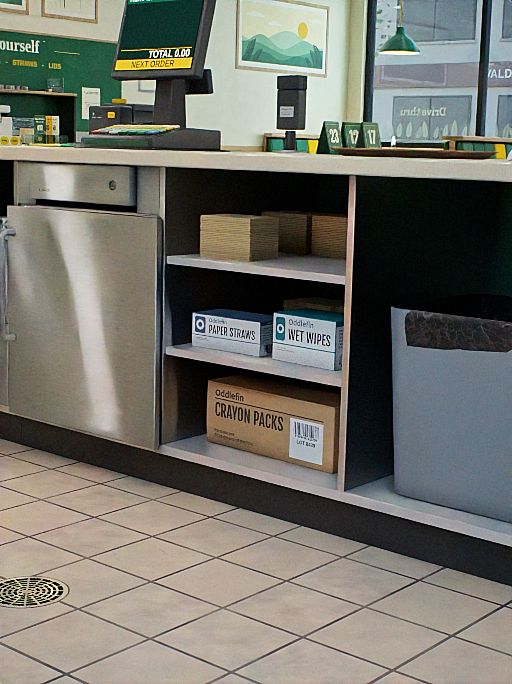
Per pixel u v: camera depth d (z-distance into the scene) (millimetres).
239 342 2977
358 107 10623
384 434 2816
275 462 2953
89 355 3205
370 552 2706
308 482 2784
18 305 3385
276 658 2132
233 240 2952
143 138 3174
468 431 2542
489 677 2077
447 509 2602
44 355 3332
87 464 3383
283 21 9859
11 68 7768
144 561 2610
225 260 2941
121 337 3113
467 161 2370
